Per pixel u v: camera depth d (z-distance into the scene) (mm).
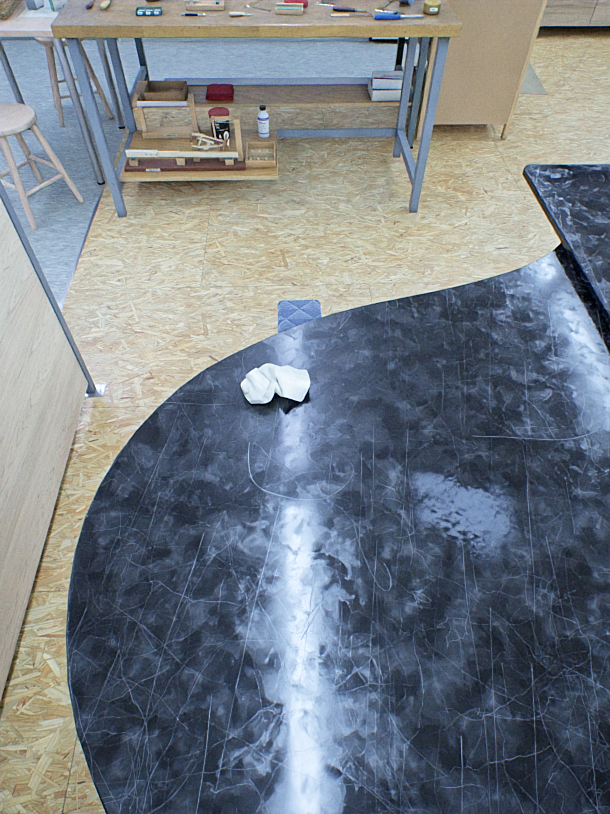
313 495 889
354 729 681
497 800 637
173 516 862
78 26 2061
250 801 634
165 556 820
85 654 732
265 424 979
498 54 2943
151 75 3873
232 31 2098
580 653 741
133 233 2657
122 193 2885
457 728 683
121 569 807
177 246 2595
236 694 704
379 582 799
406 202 2864
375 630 756
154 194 2882
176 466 921
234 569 809
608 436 972
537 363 1083
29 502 1496
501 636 753
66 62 2475
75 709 691
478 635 754
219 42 4300
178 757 660
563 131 3403
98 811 1237
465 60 2958
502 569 814
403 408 1006
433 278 2466
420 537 845
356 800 636
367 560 820
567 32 4547
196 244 2607
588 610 777
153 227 2691
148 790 639
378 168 3084
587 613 775
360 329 1138
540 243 2647
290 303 1220
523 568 815
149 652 735
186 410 997
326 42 4329
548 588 797
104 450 1856
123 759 658
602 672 726
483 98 3118
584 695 708
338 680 716
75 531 1668
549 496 893
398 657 735
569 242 1294
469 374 1062
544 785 647
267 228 2698
